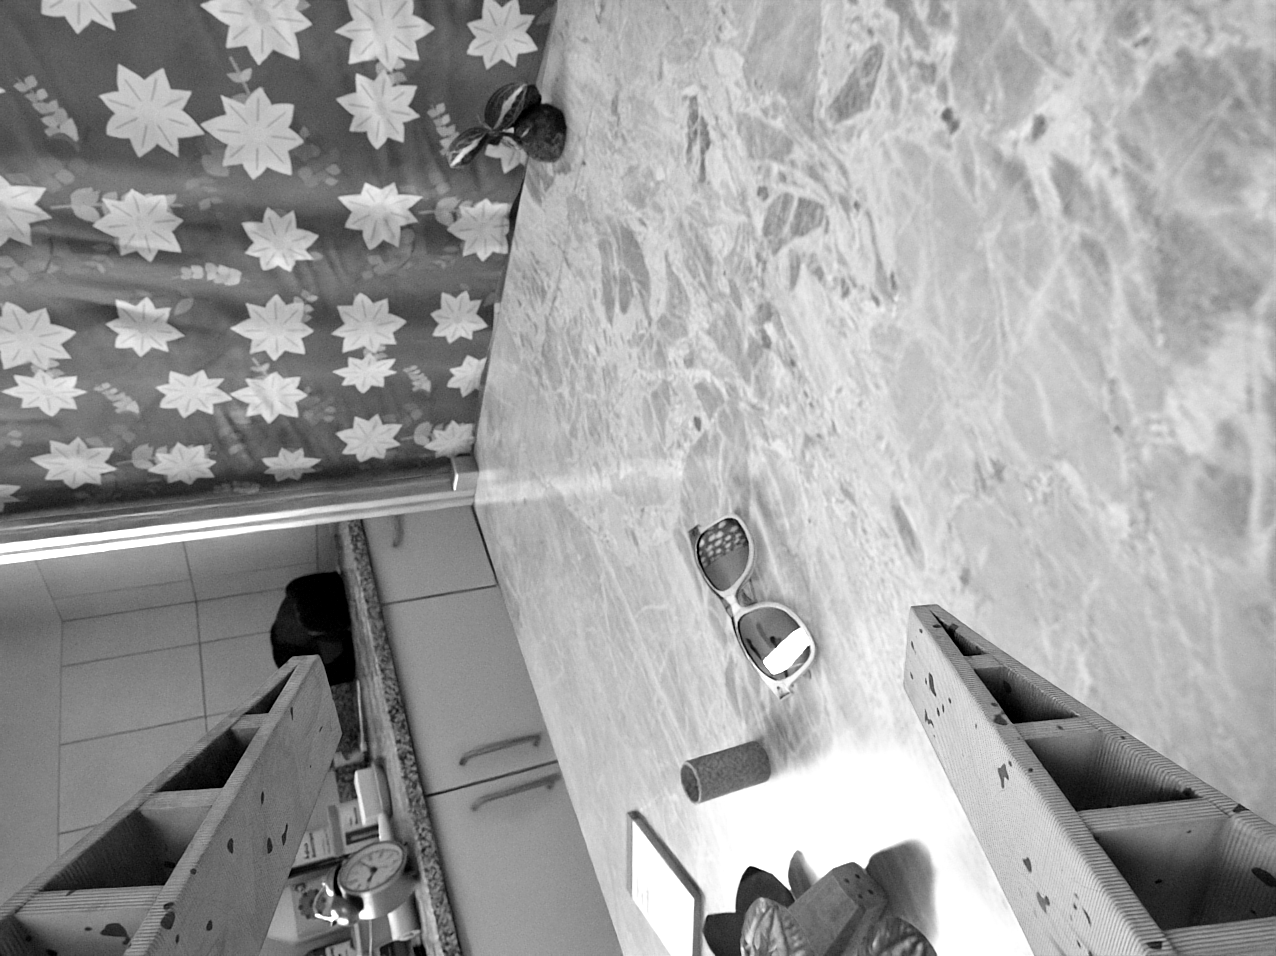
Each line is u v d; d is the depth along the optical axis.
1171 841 0.076
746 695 0.644
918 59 0.421
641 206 0.710
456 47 0.829
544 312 0.948
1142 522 0.342
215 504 1.159
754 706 0.635
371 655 1.574
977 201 0.399
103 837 0.084
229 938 0.084
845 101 0.473
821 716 0.559
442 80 0.855
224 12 0.728
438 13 0.795
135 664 1.956
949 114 0.408
